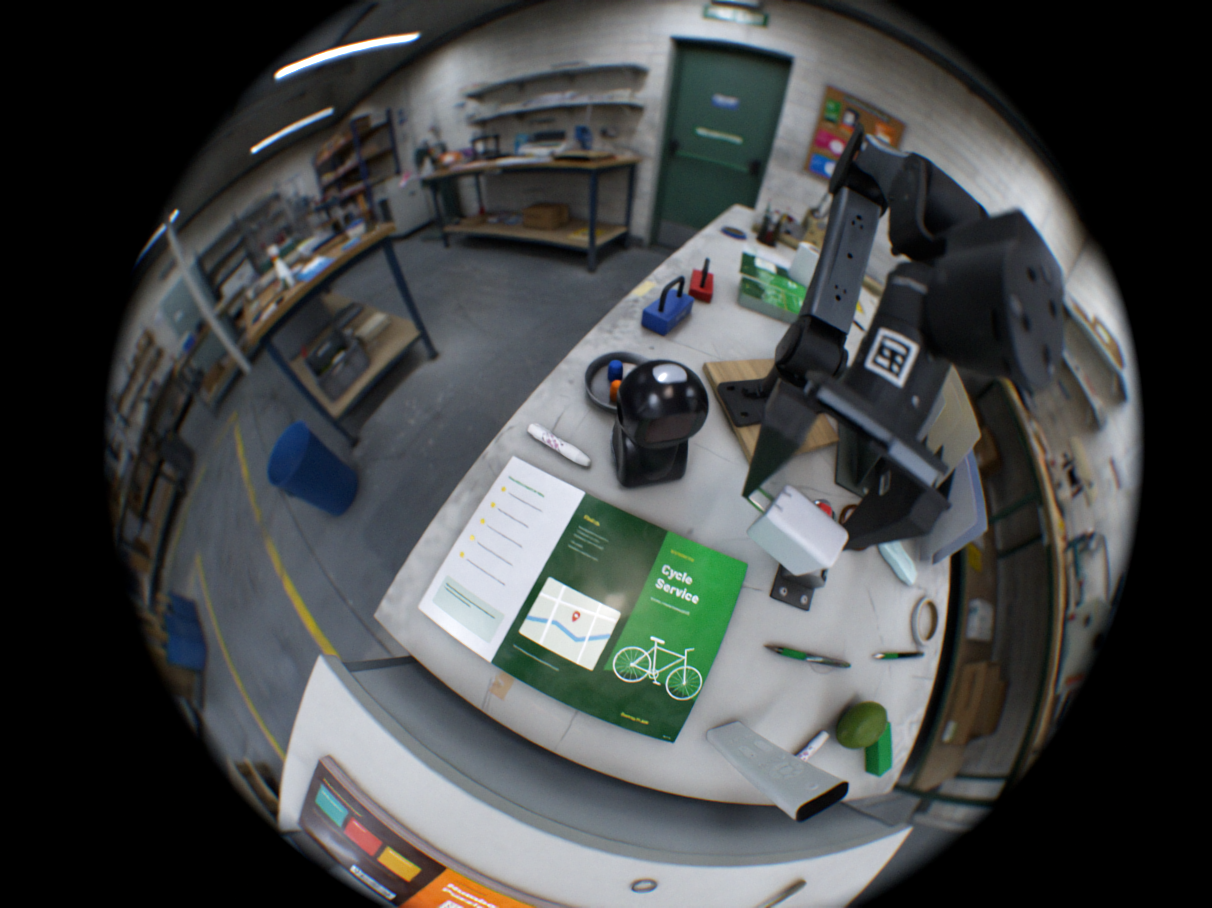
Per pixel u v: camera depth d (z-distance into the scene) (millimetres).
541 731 199
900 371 112
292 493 710
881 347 121
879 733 137
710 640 251
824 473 377
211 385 1013
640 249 2405
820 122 871
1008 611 537
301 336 1213
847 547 180
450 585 257
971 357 66
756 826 119
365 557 922
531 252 2282
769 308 560
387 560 937
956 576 979
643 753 193
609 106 1347
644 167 1756
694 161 1669
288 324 1064
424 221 2826
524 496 317
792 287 680
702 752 193
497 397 1398
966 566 814
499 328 1677
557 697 213
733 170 1603
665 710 211
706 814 152
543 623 251
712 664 249
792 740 191
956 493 247
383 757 92
